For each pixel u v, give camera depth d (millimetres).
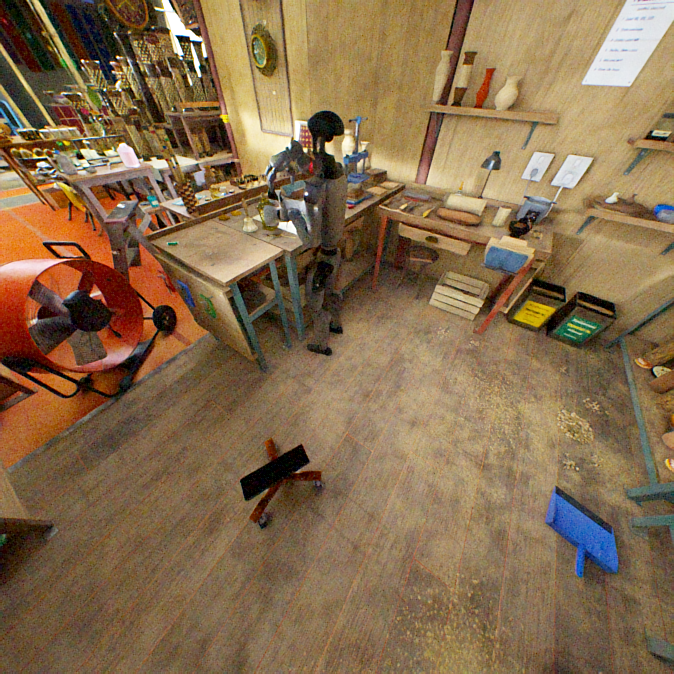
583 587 966
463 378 1634
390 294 2249
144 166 2322
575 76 1262
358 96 1852
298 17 1759
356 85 1816
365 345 1806
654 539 1078
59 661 802
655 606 937
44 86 6205
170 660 812
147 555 985
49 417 1356
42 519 1051
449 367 1693
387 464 1250
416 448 1310
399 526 1078
